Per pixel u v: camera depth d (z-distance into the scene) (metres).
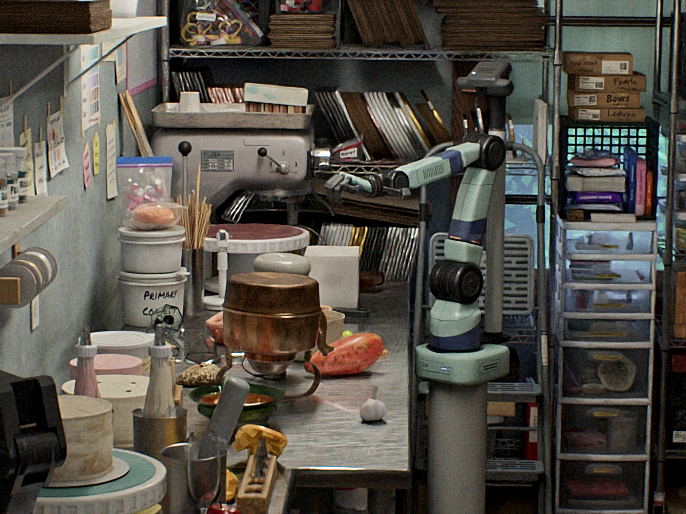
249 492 3.325
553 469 6.649
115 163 5.430
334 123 6.287
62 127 4.571
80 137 4.835
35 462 2.358
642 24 6.666
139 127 5.461
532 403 6.357
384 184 5.087
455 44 6.174
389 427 3.938
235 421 3.138
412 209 6.271
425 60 6.722
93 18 3.643
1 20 3.612
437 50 6.287
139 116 5.909
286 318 4.033
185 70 6.299
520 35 6.157
